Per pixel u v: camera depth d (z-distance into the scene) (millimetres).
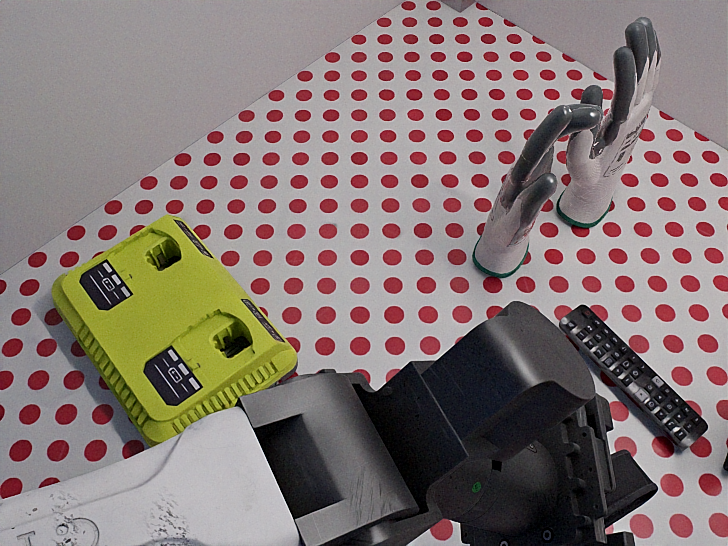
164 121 829
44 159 732
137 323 696
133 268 740
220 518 242
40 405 704
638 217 827
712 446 679
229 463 257
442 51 981
